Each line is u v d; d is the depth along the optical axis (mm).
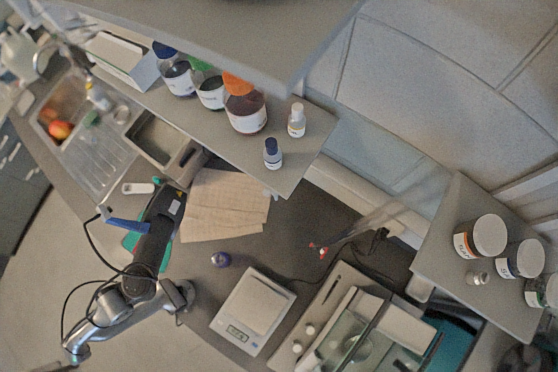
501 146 285
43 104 1255
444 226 351
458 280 323
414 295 784
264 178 462
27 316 1704
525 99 207
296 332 776
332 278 822
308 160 466
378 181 631
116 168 1065
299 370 691
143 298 479
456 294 317
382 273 846
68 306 1728
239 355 798
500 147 287
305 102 504
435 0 201
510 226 335
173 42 198
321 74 431
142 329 1653
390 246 872
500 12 160
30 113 1252
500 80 217
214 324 788
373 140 500
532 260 253
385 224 644
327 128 483
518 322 282
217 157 951
